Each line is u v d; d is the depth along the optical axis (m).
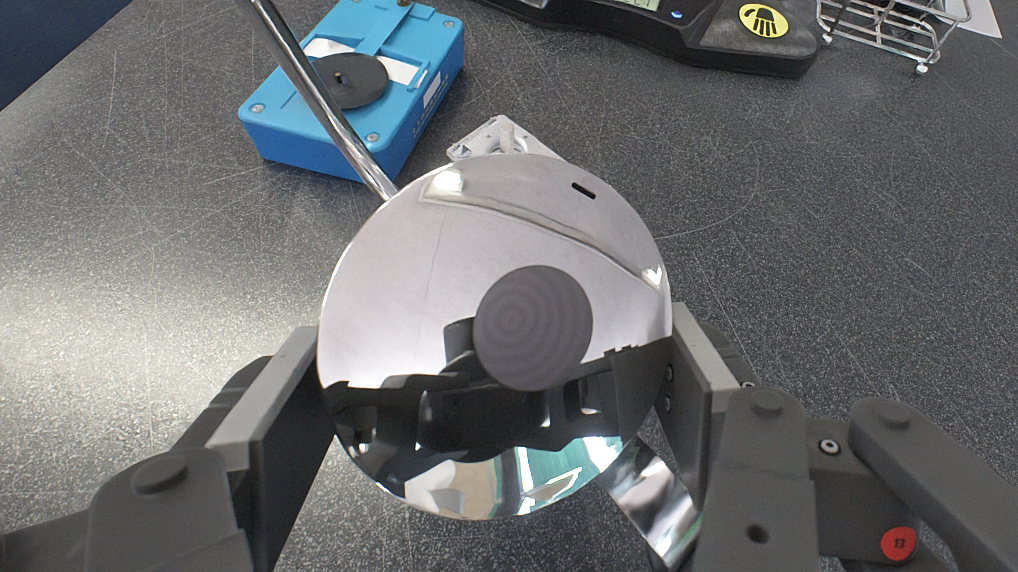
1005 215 0.352
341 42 0.284
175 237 0.236
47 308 0.210
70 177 0.243
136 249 0.230
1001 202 0.359
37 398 0.192
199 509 0.064
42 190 0.237
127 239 0.231
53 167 0.244
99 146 0.254
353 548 0.185
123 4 0.380
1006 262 0.327
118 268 0.224
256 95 0.254
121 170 0.249
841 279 0.295
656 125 0.337
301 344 0.102
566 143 0.314
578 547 0.198
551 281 0.085
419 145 0.292
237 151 0.267
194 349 0.212
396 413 0.090
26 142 0.248
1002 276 0.320
